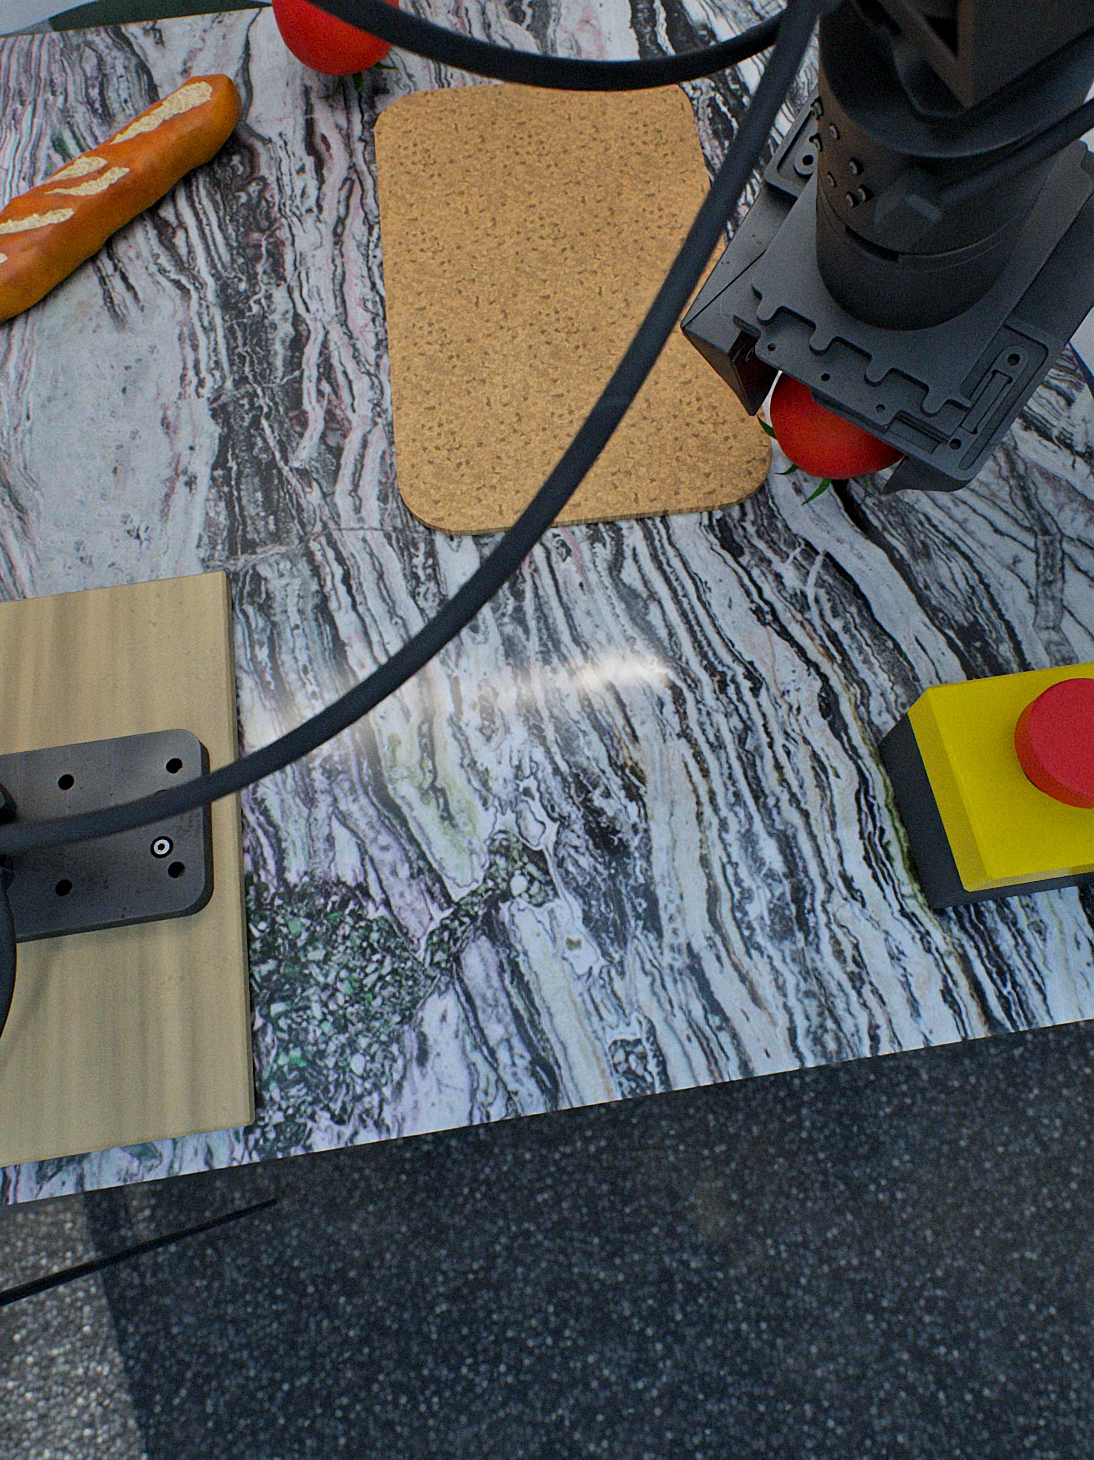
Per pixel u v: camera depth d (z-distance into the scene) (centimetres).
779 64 14.0
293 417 43.7
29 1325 102.2
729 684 38.6
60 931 33.7
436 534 41.3
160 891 33.9
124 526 41.7
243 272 46.9
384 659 39.2
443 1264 103.8
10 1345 101.6
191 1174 107.3
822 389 30.4
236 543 41.3
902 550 40.7
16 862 34.3
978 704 32.3
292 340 45.3
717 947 34.8
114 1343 101.5
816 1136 108.0
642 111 50.0
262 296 46.3
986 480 42.0
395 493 42.1
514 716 38.2
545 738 37.8
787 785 37.0
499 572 15.3
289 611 40.0
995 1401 98.7
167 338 45.4
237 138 50.2
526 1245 104.4
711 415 42.9
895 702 38.2
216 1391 99.9
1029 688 32.5
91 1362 100.9
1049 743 29.1
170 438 43.3
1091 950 34.6
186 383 44.4
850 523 41.3
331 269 46.9
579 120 49.8
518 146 49.2
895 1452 97.2
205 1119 32.1
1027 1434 97.6
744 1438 97.8
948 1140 107.7
